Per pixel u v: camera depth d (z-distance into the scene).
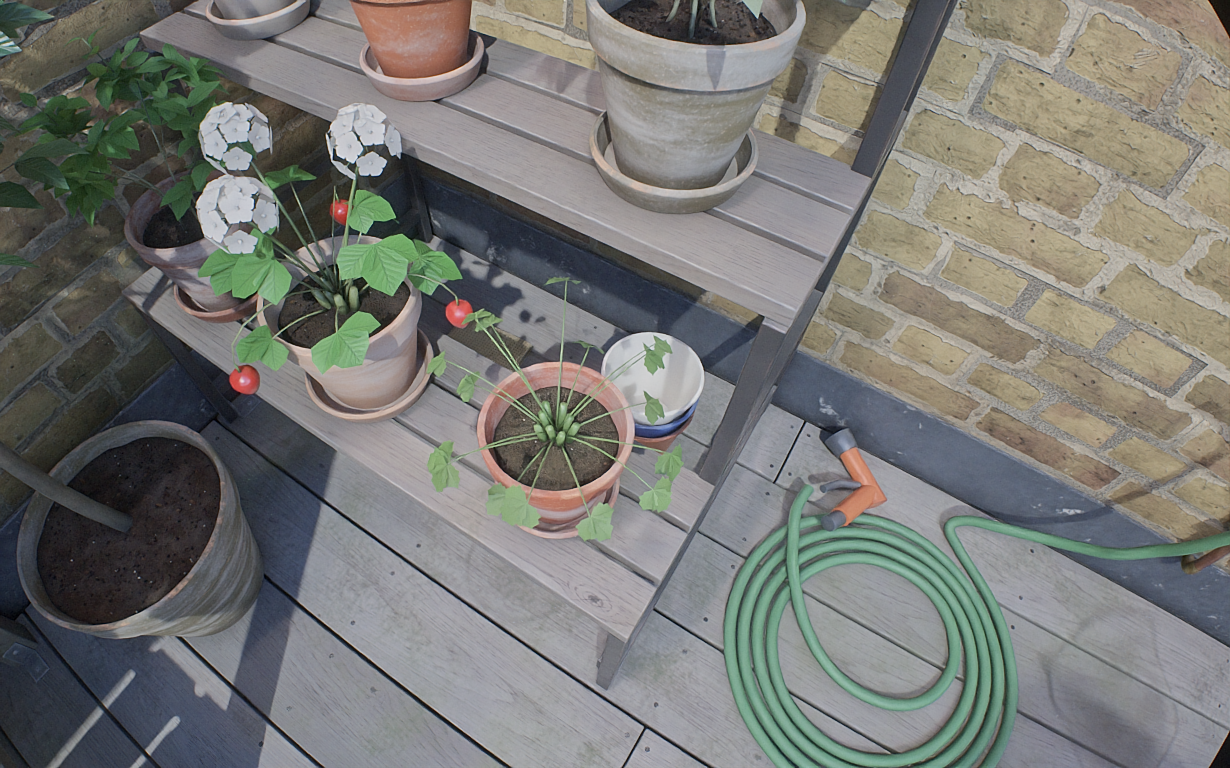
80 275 0.783
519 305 1.252
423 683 0.862
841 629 0.910
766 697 0.845
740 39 0.410
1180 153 0.522
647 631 0.907
